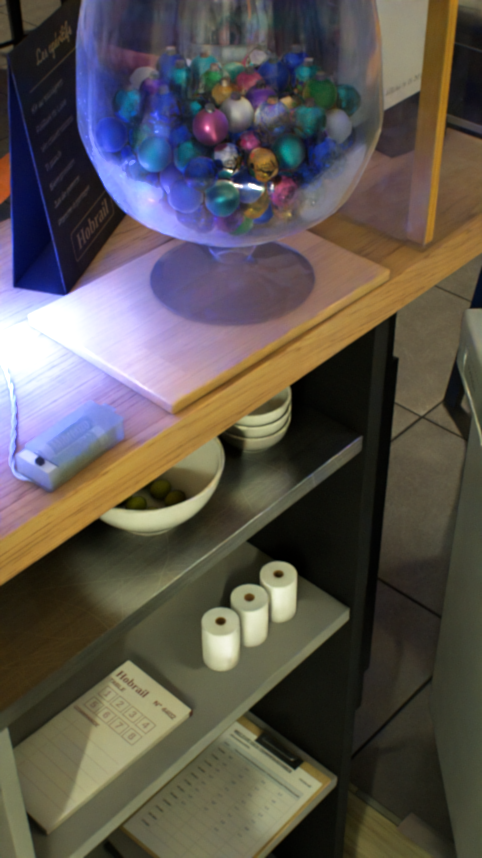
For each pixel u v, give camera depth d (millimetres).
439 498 2566
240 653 1296
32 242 1067
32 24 4625
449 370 2913
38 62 957
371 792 2016
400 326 3056
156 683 1255
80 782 1164
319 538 1322
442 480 2610
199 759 1567
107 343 969
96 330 984
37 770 1175
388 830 1961
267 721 1611
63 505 850
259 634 1294
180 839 1479
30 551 844
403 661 2229
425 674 2205
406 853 1929
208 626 1251
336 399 1187
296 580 1307
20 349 983
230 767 1558
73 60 1015
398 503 2555
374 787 2023
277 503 1115
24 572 1046
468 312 1552
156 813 1507
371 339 1111
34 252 1079
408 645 2258
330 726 1503
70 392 939
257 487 1128
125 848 1474
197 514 1100
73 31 1010
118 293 1025
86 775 1170
